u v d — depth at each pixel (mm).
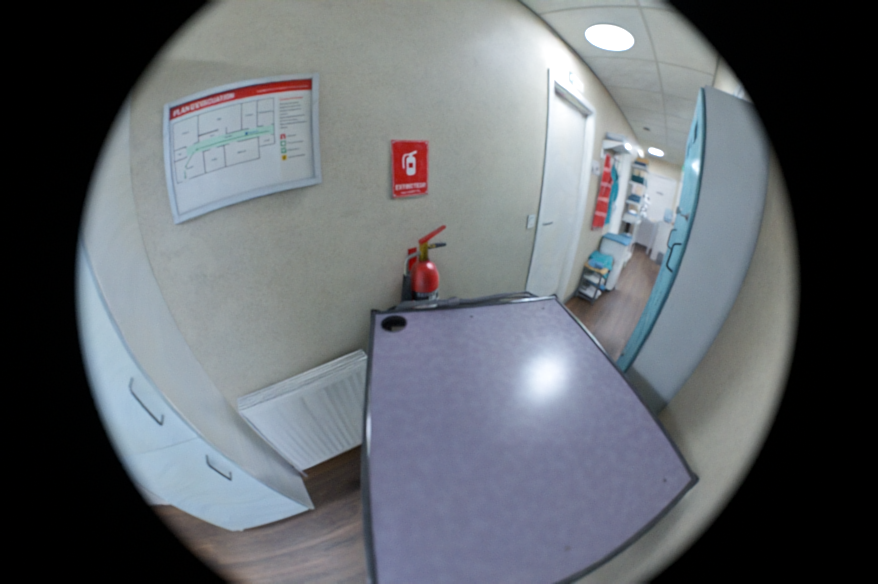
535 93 967
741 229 272
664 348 570
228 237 487
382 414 368
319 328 792
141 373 202
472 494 249
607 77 1228
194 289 454
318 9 313
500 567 147
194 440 313
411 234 889
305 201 601
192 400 377
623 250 2445
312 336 784
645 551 118
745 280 282
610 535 145
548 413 363
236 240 507
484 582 129
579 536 162
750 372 158
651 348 615
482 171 977
